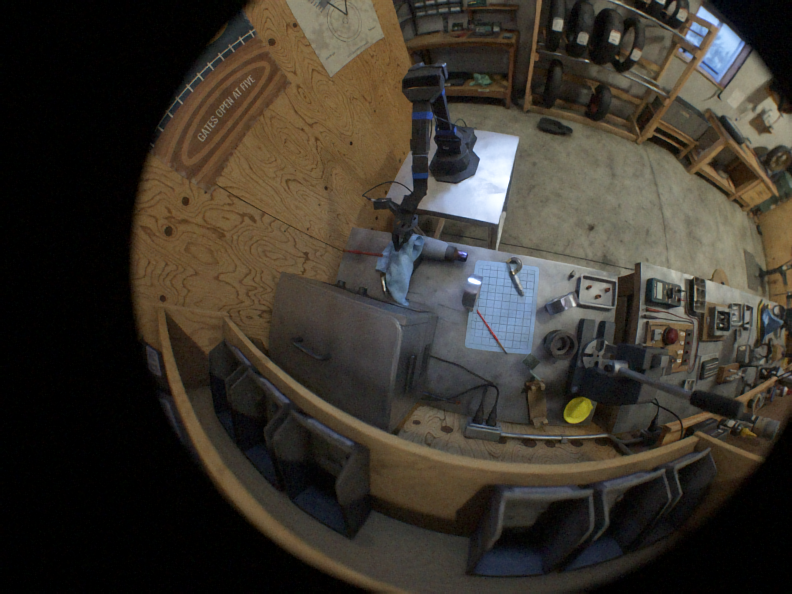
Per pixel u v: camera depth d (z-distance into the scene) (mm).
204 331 150
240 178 275
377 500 131
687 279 542
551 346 531
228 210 262
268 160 351
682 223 1524
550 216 1595
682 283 541
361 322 369
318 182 593
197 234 173
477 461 164
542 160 1746
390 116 890
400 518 121
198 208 163
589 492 102
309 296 388
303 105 386
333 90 472
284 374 194
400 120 996
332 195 689
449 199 729
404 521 119
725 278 769
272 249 449
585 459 328
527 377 582
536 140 1818
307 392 187
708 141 1407
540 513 119
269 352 352
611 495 115
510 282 660
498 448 396
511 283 659
